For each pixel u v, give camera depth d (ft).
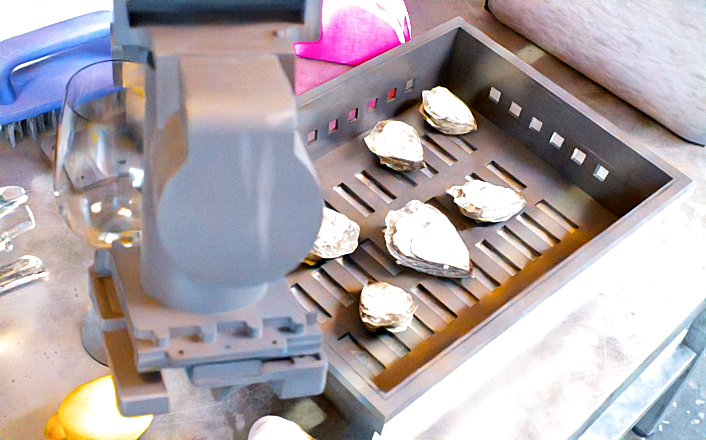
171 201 1.111
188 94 1.087
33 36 2.695
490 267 2.702
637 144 2.780
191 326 1.411
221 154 1.098
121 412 1.386
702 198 3.007
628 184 2.821
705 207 2.985
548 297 2.383
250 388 2.375
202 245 1.145
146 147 1.377
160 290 1.438
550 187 2.937
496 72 3.008
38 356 2.361
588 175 2.910
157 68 1.186
